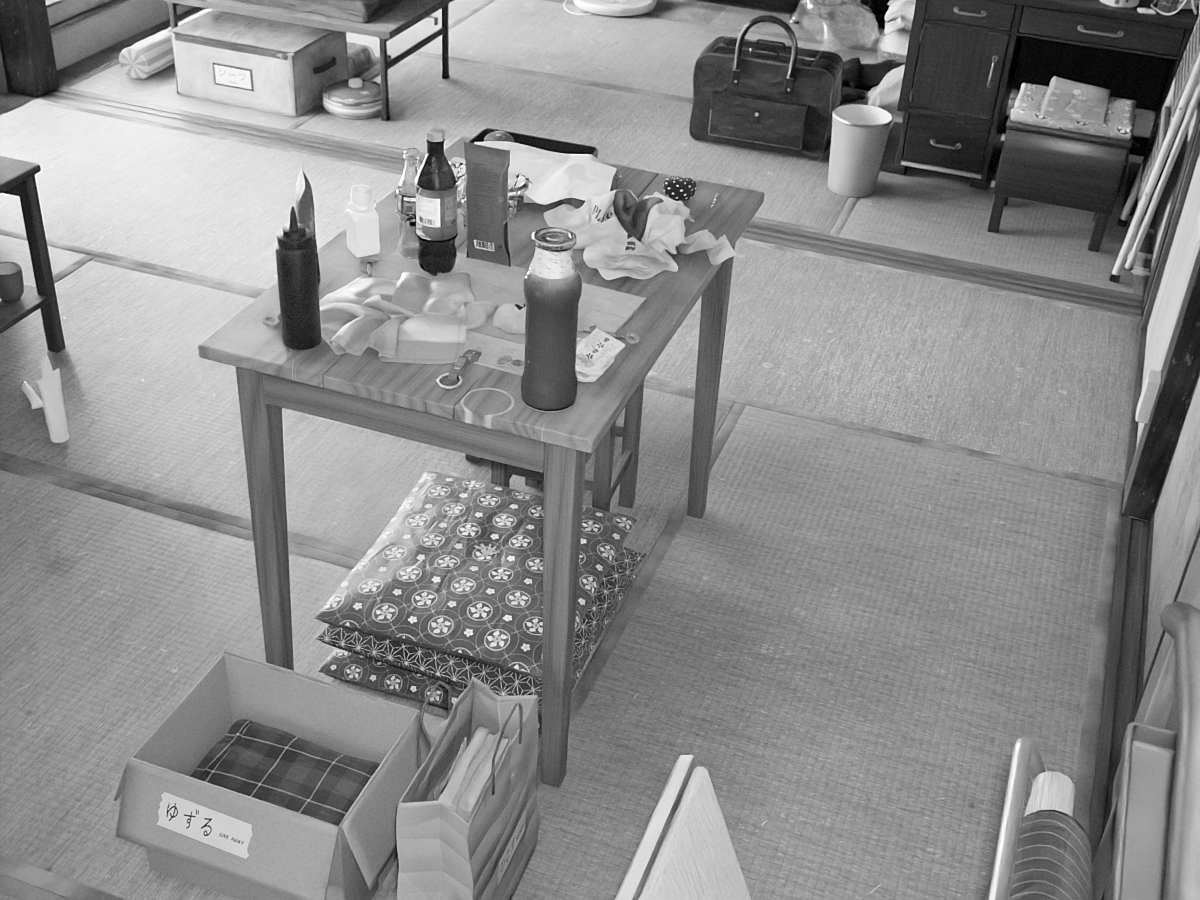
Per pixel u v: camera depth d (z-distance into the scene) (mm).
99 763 2305
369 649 2423
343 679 2467
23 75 4676
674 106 4936
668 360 3475
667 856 1181
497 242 2247
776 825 2266
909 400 3376
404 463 3055
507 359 2037
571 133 4679
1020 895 1049
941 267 3980
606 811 2273
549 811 2267
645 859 1179
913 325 3688
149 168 4279
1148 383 2882
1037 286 3911
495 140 2632
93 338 3426
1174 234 3580
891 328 3669
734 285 3828
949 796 2336
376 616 2391
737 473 3084
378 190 4226
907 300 3803
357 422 2052
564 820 2253
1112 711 2521
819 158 4565
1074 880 1067
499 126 4699
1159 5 4048
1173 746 1055
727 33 5647
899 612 2723
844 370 3478
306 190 2054
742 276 3875
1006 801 1113
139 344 3413
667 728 2433
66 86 4804
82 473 2965
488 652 2338
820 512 2980
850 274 3916
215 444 3078
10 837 2171
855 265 3965
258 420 2119
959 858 2228
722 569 2804
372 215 2261
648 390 3353
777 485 3054
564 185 2465
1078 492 3088
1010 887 1045
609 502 2728
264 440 2135
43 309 3297
